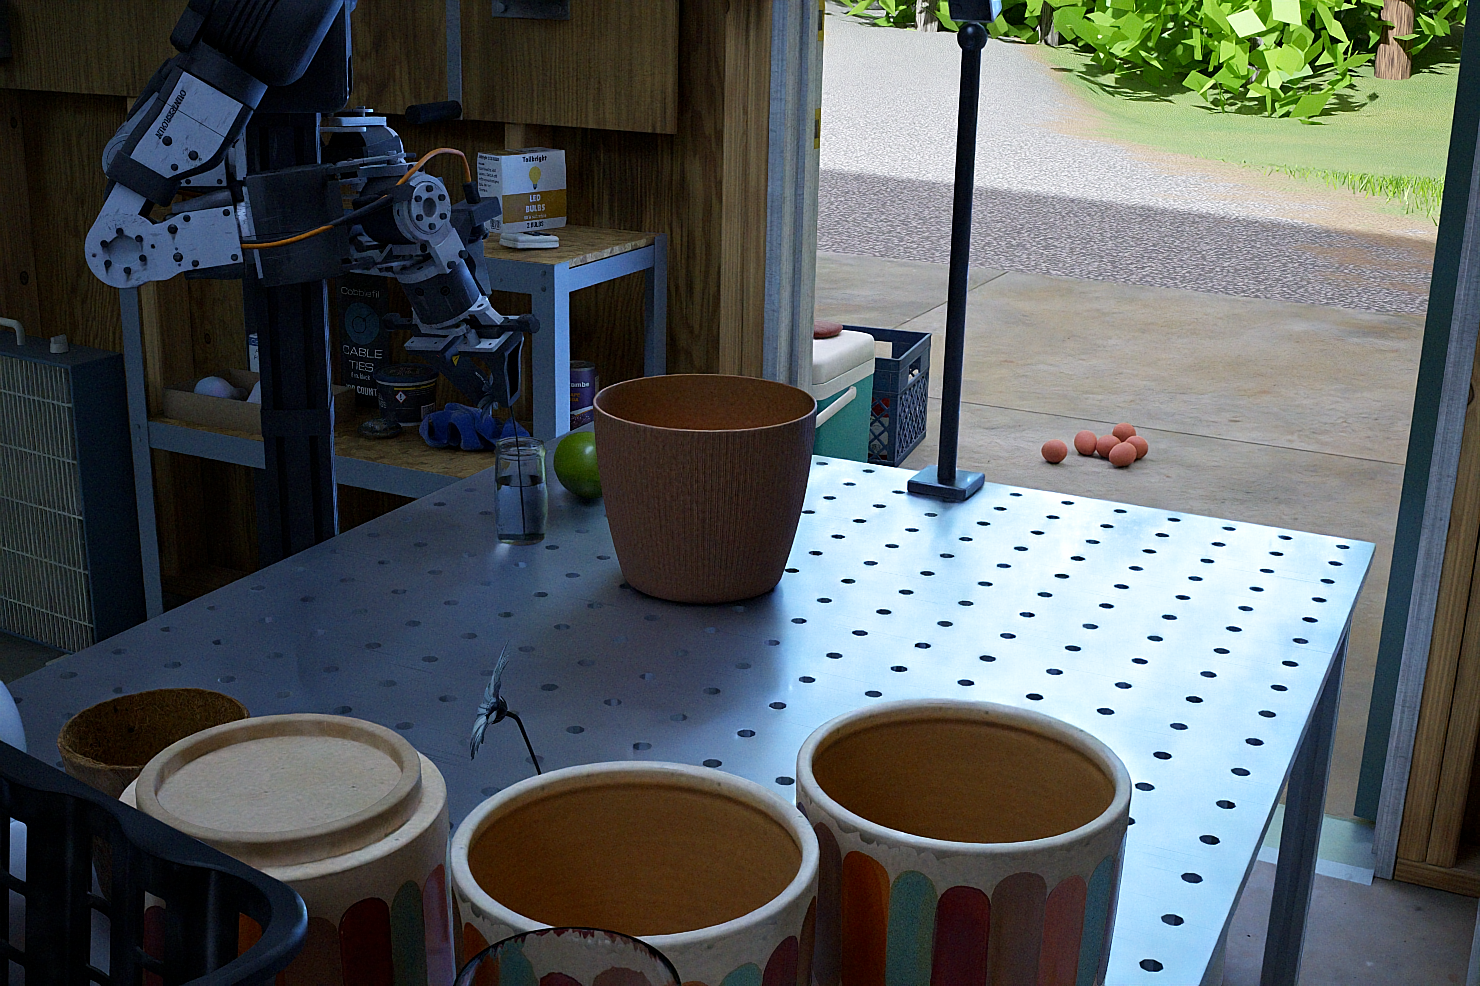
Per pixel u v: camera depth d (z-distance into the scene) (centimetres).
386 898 75.8
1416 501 236.5
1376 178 1083.0
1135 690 122.6
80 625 293.3
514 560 145.4
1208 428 465.8
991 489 167.8
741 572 135.4
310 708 116.5
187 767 81.6
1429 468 234.4
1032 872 75.0
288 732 85.1
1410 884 236.5
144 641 126.7
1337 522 390.2
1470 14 217.6
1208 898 95.5
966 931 75.7
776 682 122.6
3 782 68.4
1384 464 436.6
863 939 77.8
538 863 80.4
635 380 144.0
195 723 96.4
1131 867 98.7
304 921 58.7
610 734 113.9
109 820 65.9
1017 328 583.7
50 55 306.9
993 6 152.5
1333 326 601.5
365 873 74.8
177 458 324.0
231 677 121.2
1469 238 216.2
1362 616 334.2
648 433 130.5
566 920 82.2
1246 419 476.0
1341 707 293.0
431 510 157.6
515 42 263.2
